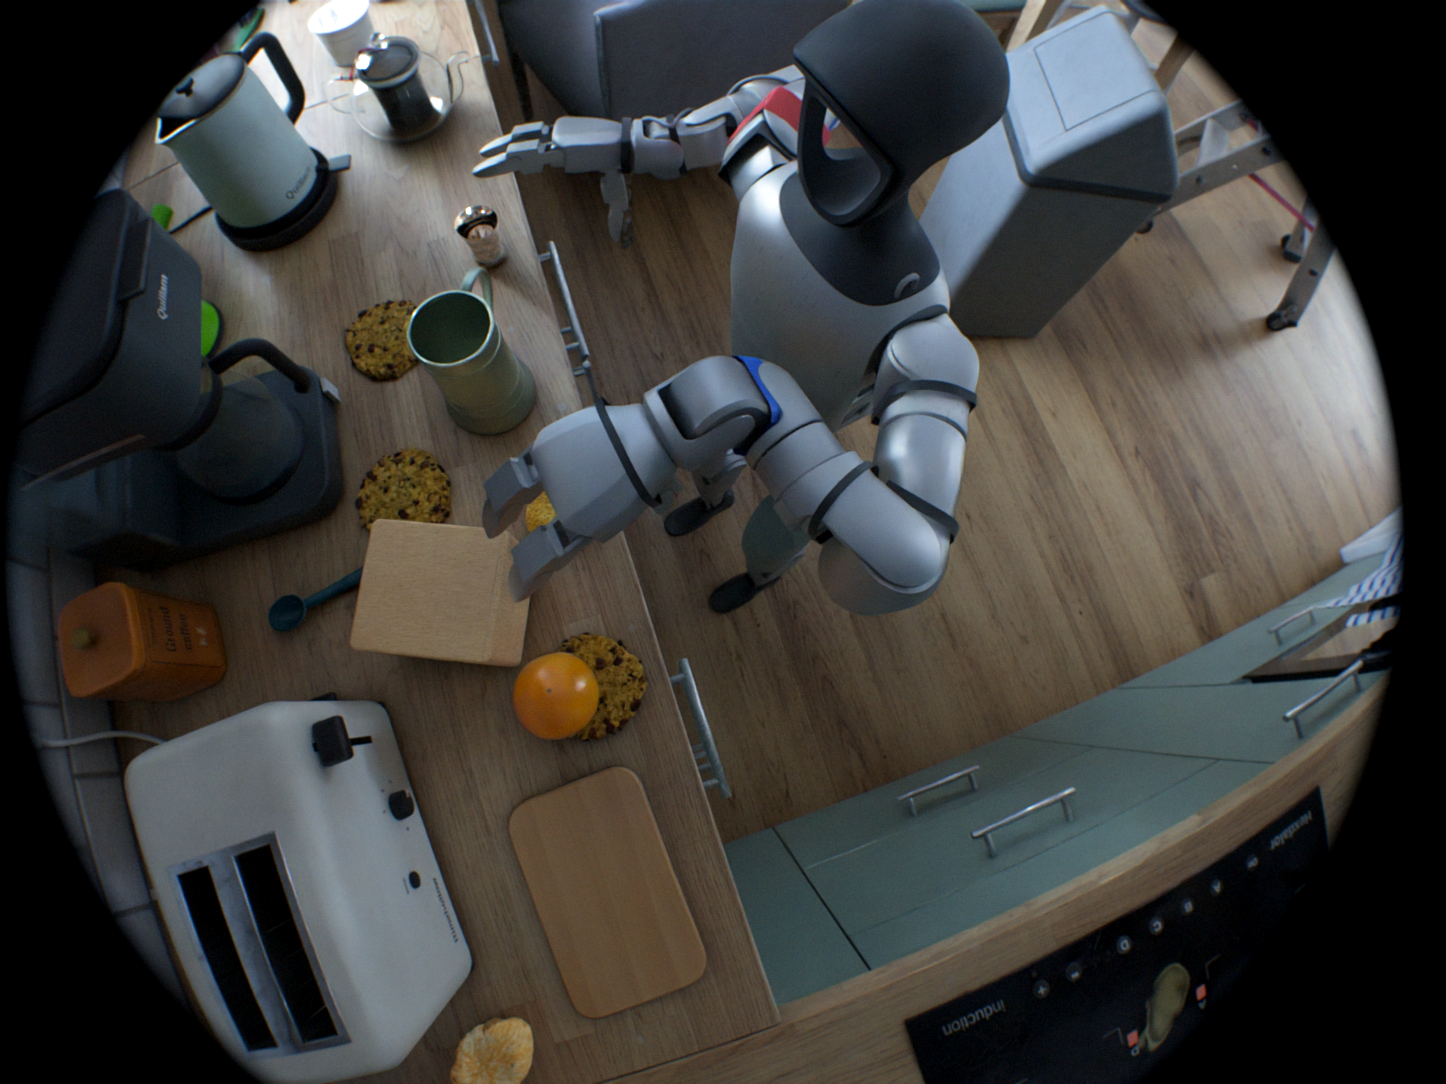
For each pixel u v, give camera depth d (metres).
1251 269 1.903
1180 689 1.191
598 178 1.857
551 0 1.436
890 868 0.883
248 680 0.601
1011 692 1.526
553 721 0.520
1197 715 0.995
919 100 0.317
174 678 0.531
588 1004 0.532
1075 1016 0.545
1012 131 1.183
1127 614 1.585
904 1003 0.551
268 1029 0.391
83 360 0.322
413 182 0.755
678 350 1.720
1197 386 1.767
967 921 0.648
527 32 1.468
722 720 1.486
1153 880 0.583
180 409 0.408
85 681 0.469
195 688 0.579
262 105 0.591
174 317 0.404
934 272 0.490
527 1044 0.486
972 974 0.559
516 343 0.702
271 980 0.371
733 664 1.519
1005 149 1.225
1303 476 1.713
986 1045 0.538
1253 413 1.756
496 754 0.595
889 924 0.710
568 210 1.823
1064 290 1.526
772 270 0.527
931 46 0.306
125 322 0.348
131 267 0.345
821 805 1.447
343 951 0.382
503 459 0.668
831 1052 0.538
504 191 0.754
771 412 0.402
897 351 0.468
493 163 0.613
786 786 1.455
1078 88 1.064
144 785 0.398
